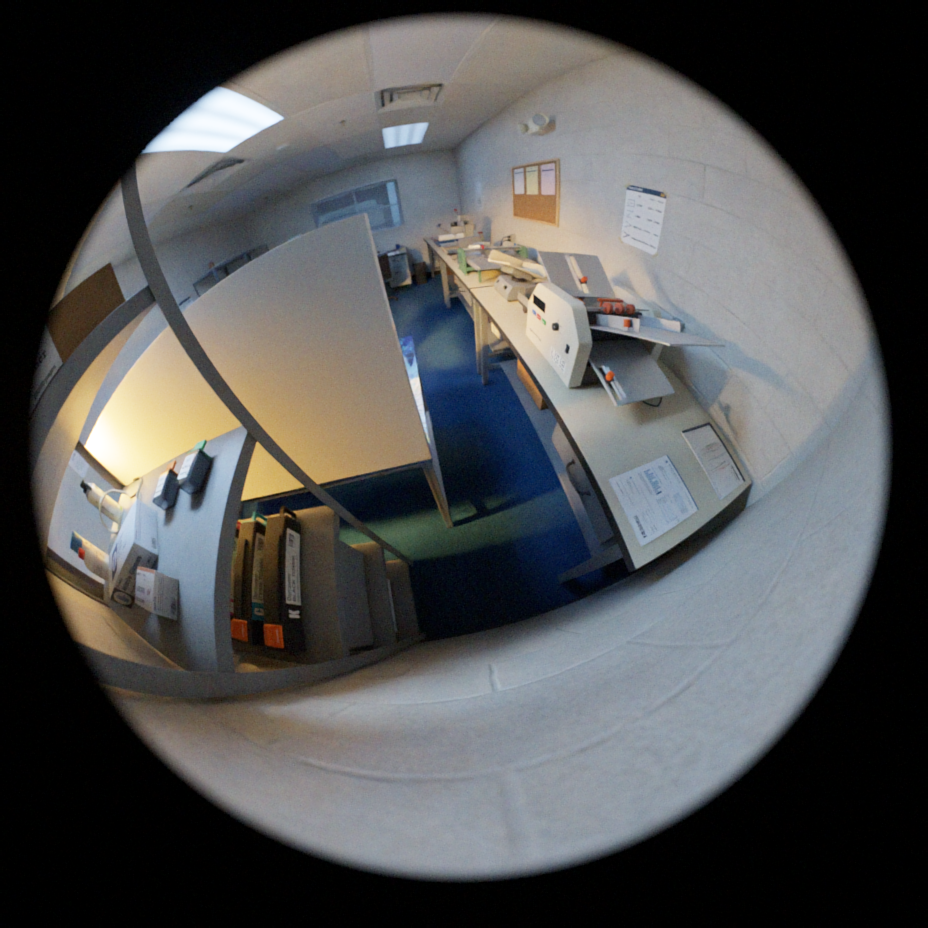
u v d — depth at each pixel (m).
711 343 0.435
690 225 0.444
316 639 0.430
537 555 1.325
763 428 0.462
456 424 1.947
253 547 0.502
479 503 1.553
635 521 0.555
